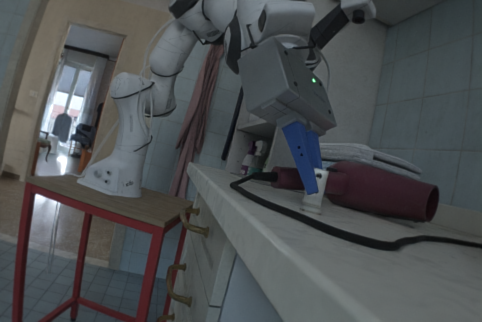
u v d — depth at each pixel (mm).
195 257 551
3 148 1646
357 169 448
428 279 114
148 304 717
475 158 529
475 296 96
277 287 122
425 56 730
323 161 690
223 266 369
